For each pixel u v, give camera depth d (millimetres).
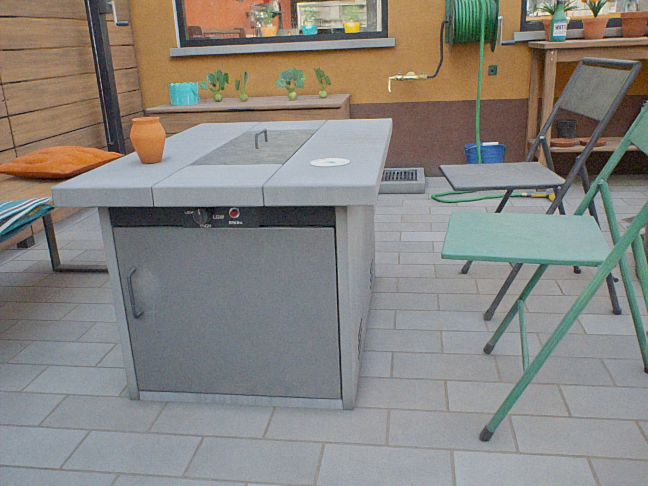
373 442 1441
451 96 3881
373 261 2319
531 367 1338
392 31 3805
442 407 1564
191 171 1509
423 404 1580
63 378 1787
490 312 2005
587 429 1452
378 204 3463
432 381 1682
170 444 1470
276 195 1334
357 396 1629
